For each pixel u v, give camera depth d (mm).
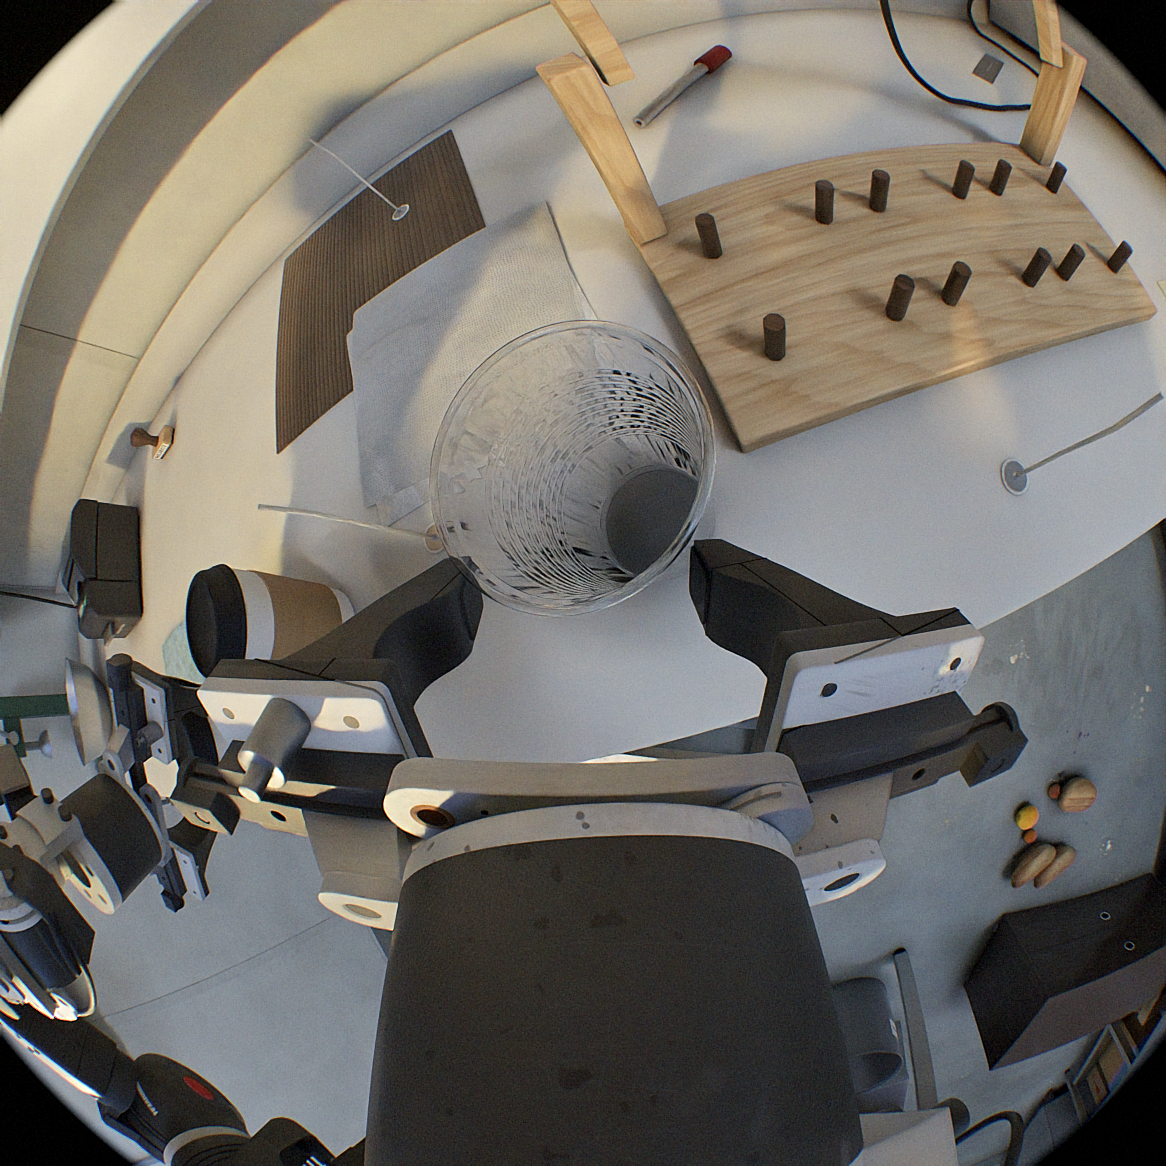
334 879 55
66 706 615
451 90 270
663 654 222
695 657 216
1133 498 125
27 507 445
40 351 251
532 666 245
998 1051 336
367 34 174
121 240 230
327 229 353
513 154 274
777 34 192
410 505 278
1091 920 449
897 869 867
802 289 187
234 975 769
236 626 197
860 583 191
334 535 304
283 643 227
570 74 105
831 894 57
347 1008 1032
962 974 710
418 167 312
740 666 209
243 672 73
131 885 109
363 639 100
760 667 118
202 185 245
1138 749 572
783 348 182
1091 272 113
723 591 119
